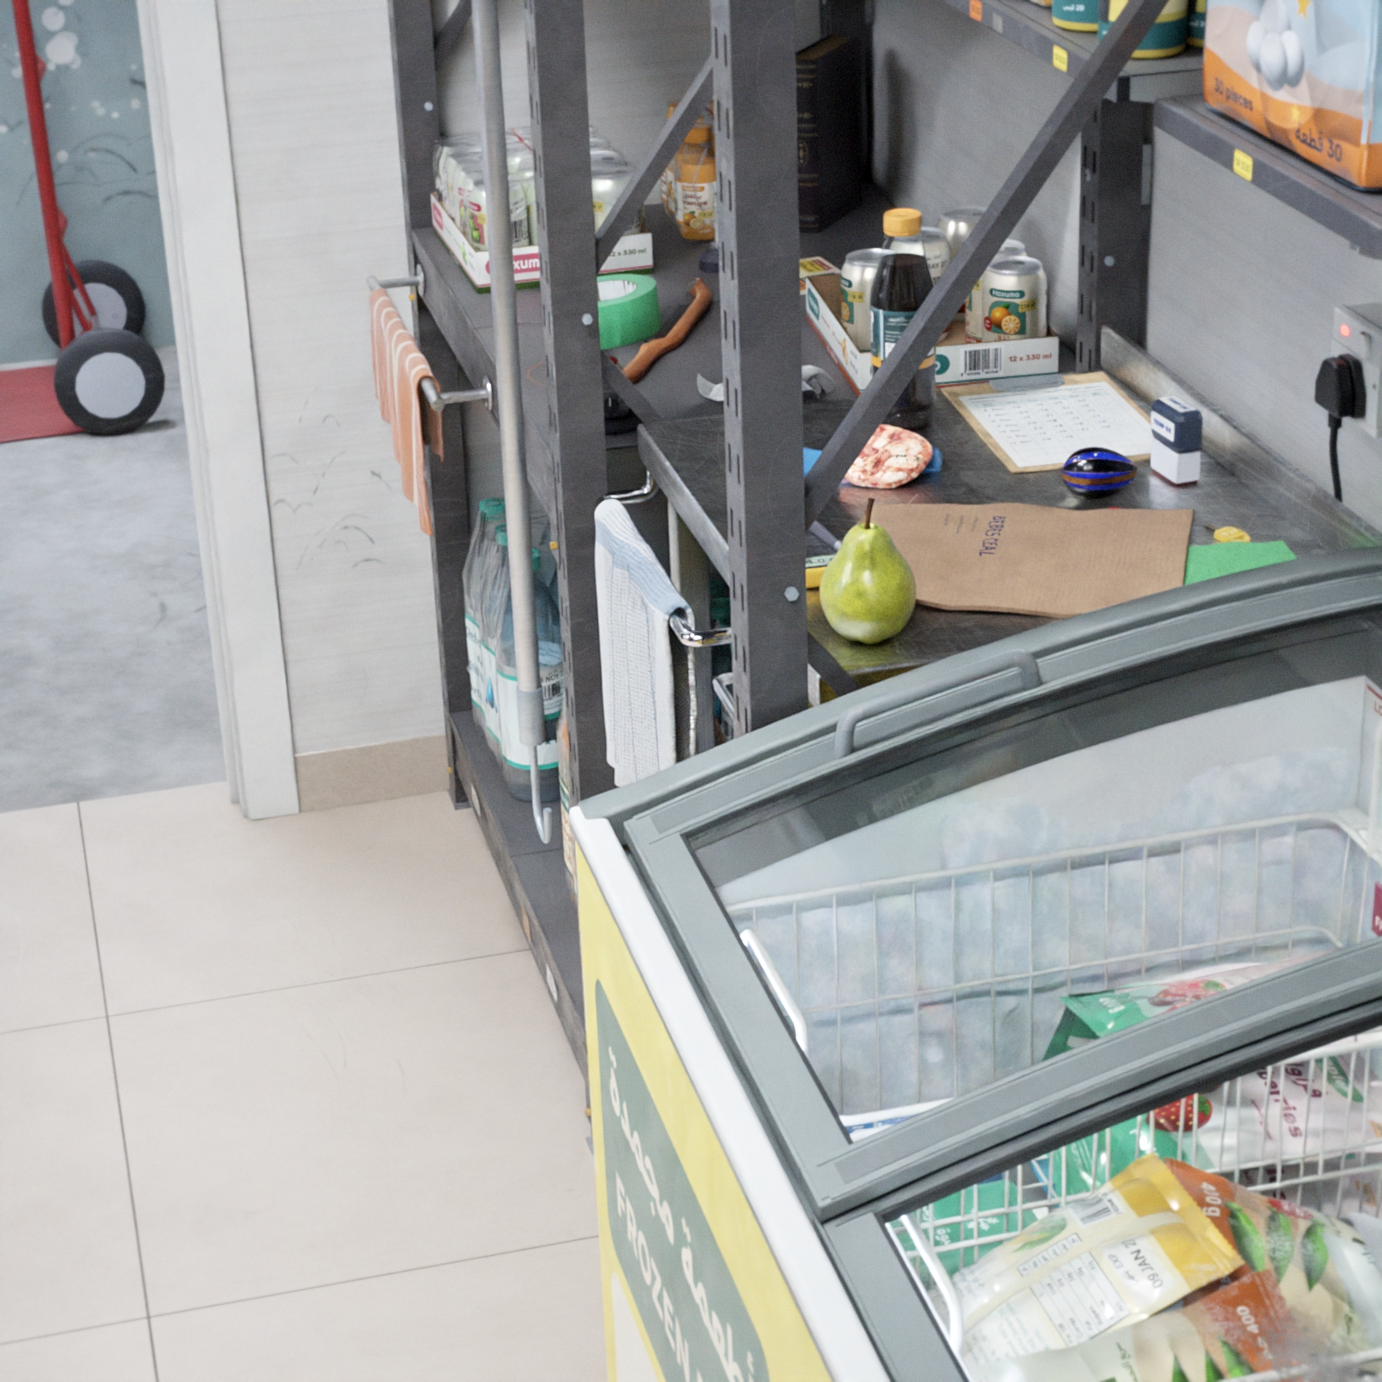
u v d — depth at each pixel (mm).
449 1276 2928
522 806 3562
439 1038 3342
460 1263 2947
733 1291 1763
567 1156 3115
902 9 3466
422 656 3833
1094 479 2483
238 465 3649
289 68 3476
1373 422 2311
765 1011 1821
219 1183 3092
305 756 3842
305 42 3468
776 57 1925
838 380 2967
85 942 3575
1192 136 1940
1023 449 2612
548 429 2863
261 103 3484
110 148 5546
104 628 4461
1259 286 2583
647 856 2024
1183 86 2168
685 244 3434
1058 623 2137
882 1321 1566
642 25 3564
